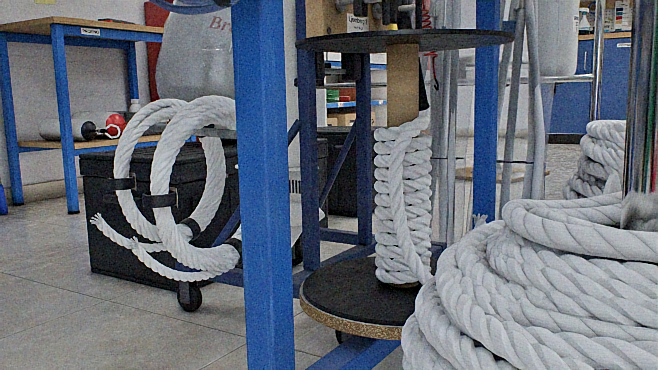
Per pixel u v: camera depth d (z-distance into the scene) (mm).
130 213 644
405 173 855
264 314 624
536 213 432
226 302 1355
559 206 512
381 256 901
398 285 905
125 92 3189
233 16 588
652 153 405
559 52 1689
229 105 655
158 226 594
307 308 861
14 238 2035
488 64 1211
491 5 1191
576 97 4862
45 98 2804
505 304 373
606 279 348
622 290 337
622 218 433
